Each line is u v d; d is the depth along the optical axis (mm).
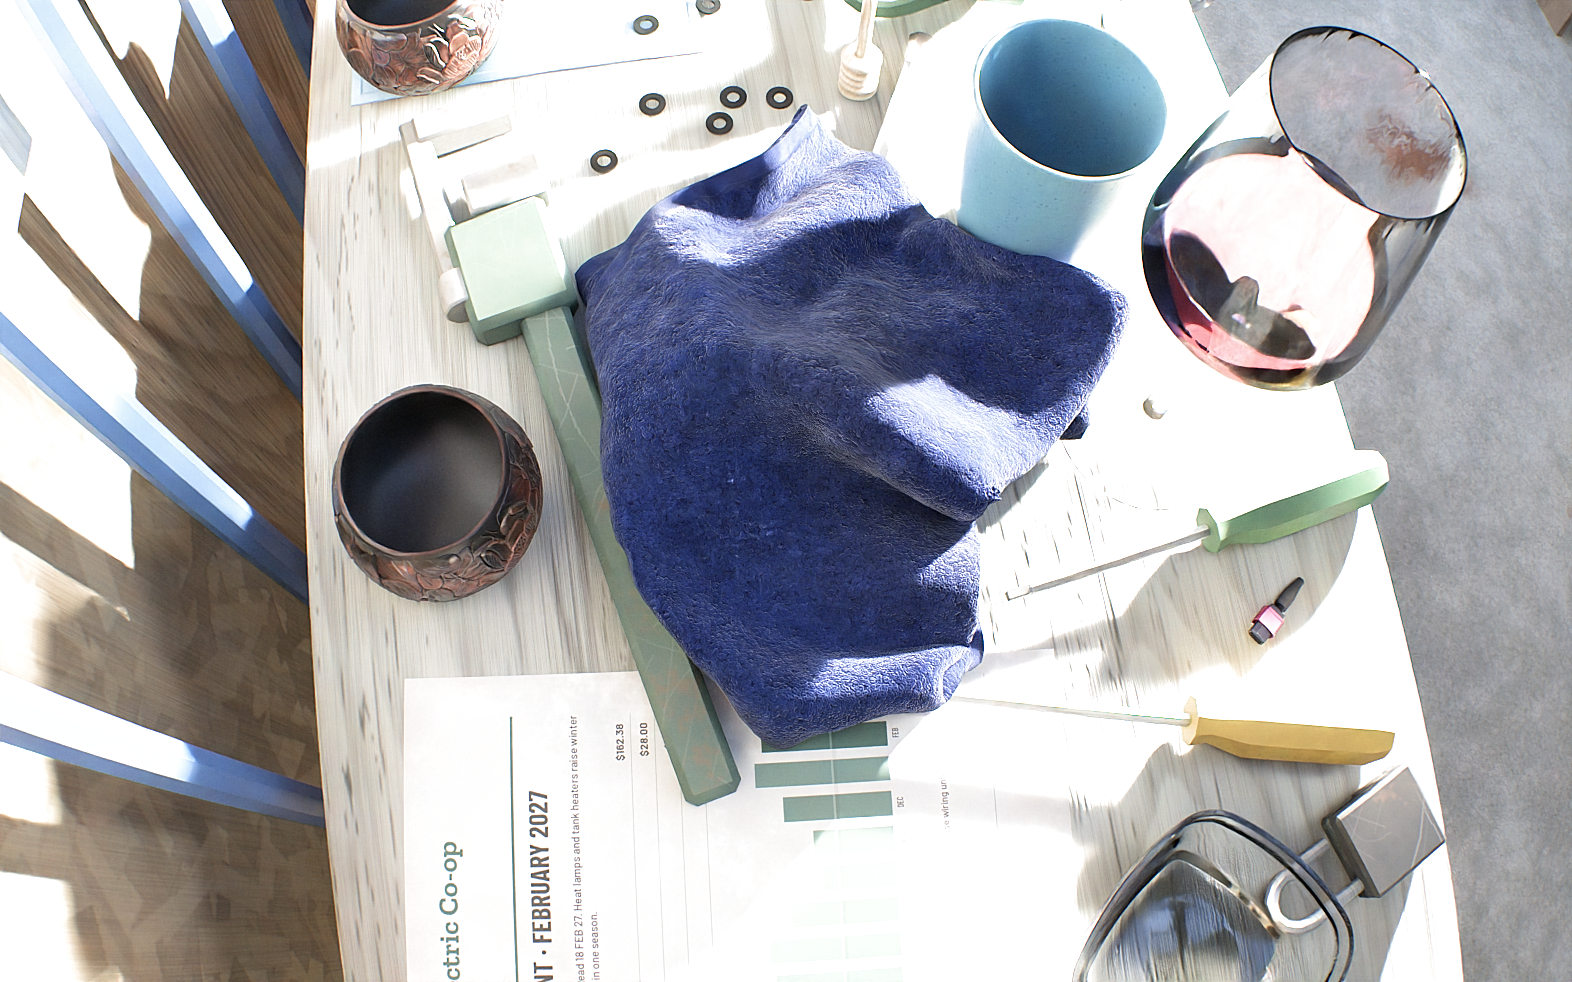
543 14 601
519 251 532
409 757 480
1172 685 499
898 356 497
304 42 707
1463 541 1457
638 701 491
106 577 493
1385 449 1496
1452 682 1395
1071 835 477
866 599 475
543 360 520
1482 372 1542
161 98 603
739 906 465
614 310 512
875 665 464
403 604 502
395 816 473
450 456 512
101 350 512
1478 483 1485
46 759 408
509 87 587
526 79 589
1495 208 1640
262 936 602
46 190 457
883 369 485
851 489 493
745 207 547
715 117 582
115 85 394
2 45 376
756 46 599
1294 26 1731
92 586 477
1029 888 470
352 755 480
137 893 464
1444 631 1417
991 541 518
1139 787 485
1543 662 1405
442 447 512
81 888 413
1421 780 487
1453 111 1699
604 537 496
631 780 480
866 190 546
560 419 512
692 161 575
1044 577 498
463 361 538
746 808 478
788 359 462
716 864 471
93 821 438
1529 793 1347
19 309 315
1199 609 510
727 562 484
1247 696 479
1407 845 456
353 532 450
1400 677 502
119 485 520
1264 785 486
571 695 491
